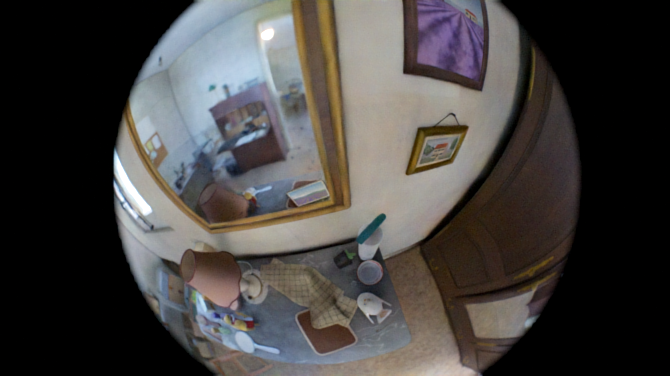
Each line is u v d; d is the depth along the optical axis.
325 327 0.311
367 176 0.310
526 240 0.197
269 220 0.305
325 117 0.174
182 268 0.147
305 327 0.306
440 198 0.540
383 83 0.173
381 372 0.374
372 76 0.163
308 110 0.160
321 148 0.199
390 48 0.134
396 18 0.097
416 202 0.484
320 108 0.164
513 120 0.297
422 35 0.112
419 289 0.951
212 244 0.375
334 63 0.120
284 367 0.375
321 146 0.197
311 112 0.159
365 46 0.129
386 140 0.251
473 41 0.100
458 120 0.251
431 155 0.302
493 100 0.216
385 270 0.454
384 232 0.625
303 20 0.078
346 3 0.078
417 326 0.694
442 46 0.122
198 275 0.159
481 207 0.471
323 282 0.435
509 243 0.289
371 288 0.412
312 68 0.125
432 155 0.303
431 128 0.240
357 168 0.285
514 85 0.167
